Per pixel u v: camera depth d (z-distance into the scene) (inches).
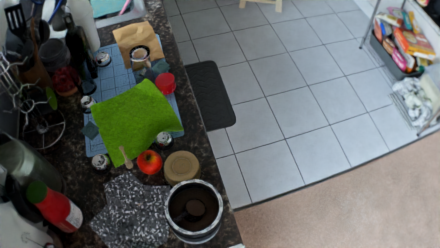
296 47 93.47
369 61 88.86
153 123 38.29
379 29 78.83
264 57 91.87
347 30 97.11
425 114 68.71
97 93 41.63
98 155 34.98
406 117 76.08
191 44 96.60
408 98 72.47
